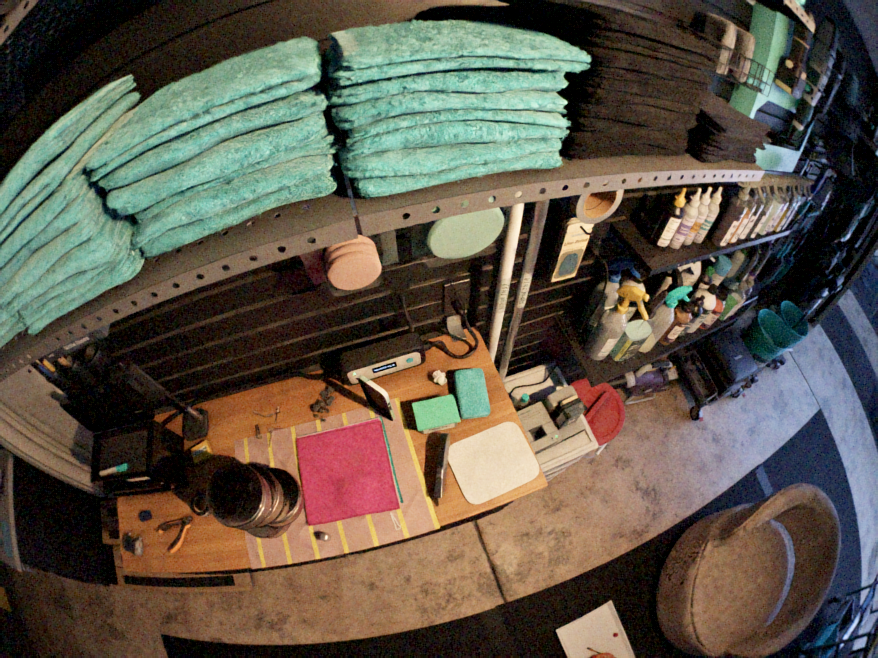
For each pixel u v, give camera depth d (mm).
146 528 628
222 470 560
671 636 929
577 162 313
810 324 2083
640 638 1070
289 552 644
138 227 222
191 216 228
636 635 1085
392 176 270
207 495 524
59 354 444
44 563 577
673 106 277
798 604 578
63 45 135
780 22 285
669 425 1718
